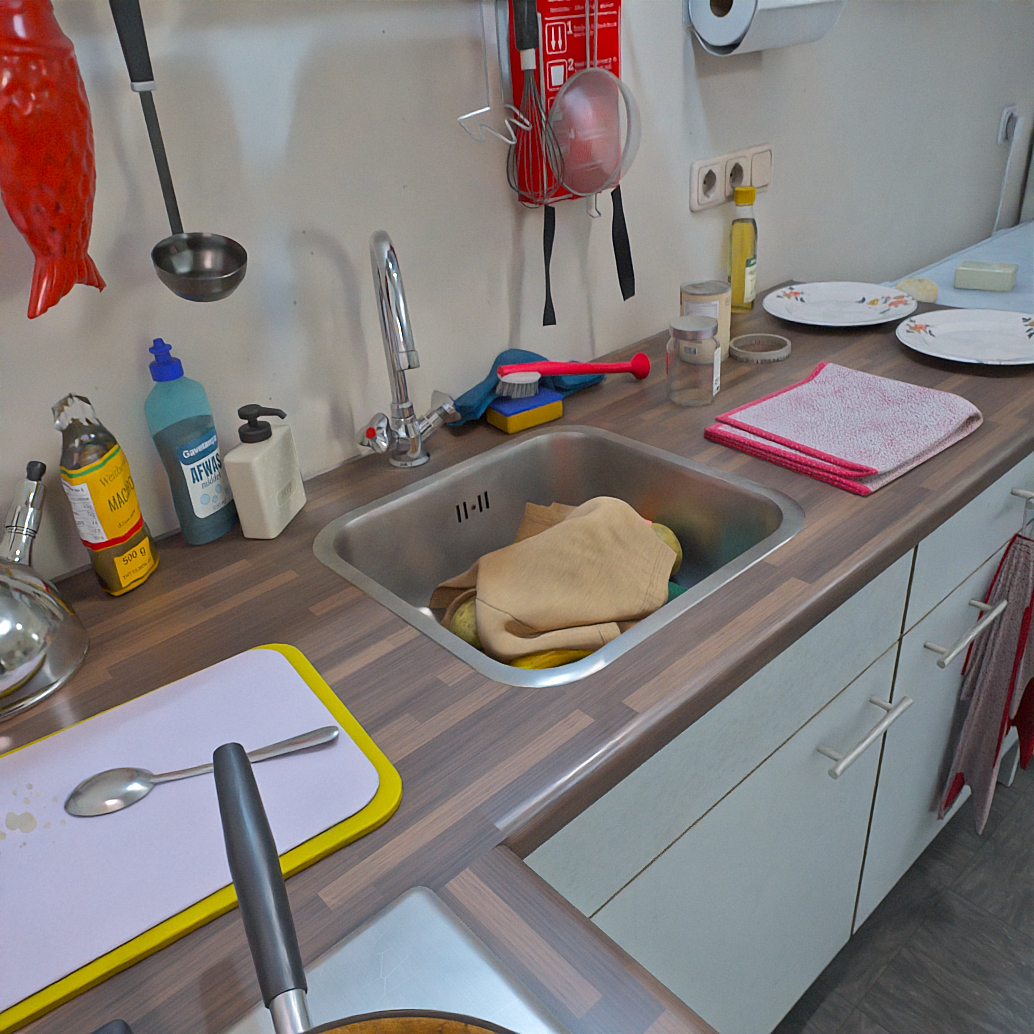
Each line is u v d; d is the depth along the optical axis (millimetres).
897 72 1705
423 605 1103
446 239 1135
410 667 766
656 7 1244
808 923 1158
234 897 565
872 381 1149
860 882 1262
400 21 998
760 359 1327
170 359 909
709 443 1104
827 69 1554
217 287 815
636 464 1112
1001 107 2040
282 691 734
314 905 564
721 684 736
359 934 537
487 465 1117
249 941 430
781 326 1469
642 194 1347
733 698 799
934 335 1352
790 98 1511
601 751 663
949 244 2090
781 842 997
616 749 667
